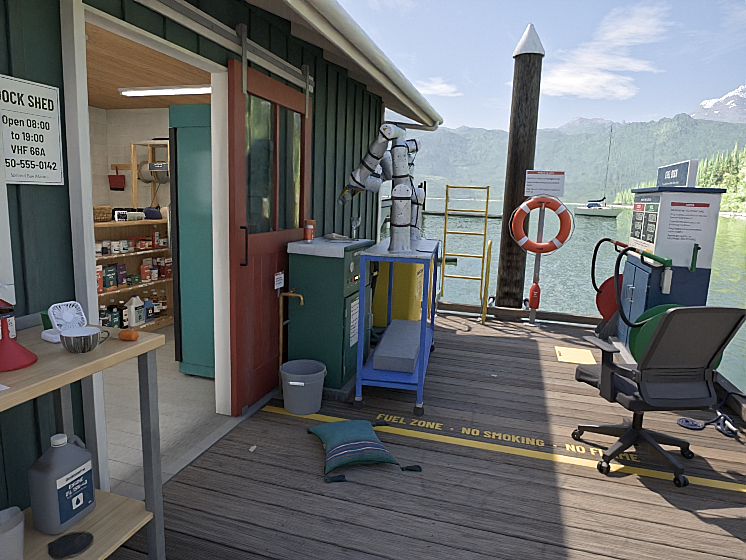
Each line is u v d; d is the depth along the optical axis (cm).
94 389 189.2
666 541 199.9
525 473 248.6
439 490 231.6
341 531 200.6
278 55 324.9
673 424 309.4
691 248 365.9
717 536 203.5
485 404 331.5
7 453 164.8
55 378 116.9
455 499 225.0
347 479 238.0
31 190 164.1
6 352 119.9
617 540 200.1
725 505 225.4
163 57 397.1
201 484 229.2
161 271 489.3
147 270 463.7
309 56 371.2
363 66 313.3
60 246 178.9
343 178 465.9
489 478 243.0
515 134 559.3
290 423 294.1
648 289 409.2
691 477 248.4
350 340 338.8
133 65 425.7
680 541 200.1
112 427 279.8
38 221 169.6
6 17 151.9
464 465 254.4
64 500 146.9
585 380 274.5
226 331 293.0
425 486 234.5
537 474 248.0
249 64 290.2
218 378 299.6
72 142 174.5
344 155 462.2
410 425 297.1
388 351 336.0
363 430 261.9
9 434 165.0
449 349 450.2
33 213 165.5
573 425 304.3
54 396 164.5
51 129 168.6
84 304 183.8
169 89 509.6
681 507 223.3
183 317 352.7
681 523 211.7
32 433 173.5
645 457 267.5
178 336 356.5
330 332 328.3
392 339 364.6
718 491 236.6
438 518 211.1
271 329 333.3
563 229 516.7
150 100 594.6
